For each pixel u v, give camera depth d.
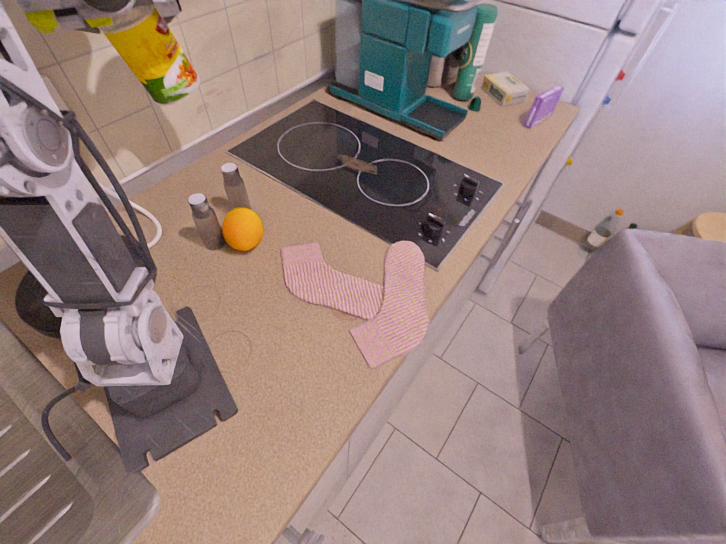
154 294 0.387
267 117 0.849
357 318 0.541
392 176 0.737
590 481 0.914
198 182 0.706
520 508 1.186
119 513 0.383
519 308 1.657
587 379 0.985
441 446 1.288
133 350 0.347
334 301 0.550
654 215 1.624
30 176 0.238
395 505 1.175
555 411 1.382
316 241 0.629
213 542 0.374
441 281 0.589
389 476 1.224
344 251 0.618
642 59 1.197
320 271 0.583
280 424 0.446
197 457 0.420
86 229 0.279
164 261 0.588
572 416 1.033
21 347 0.486
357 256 0.613
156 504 0.389
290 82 0.867
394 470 1.236
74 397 0.454
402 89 0.795
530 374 1.467
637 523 0.752
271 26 0.747
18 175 0.224
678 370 0.721
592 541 1.142
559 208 1.870
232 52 0.705
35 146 0.222
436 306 0.560
